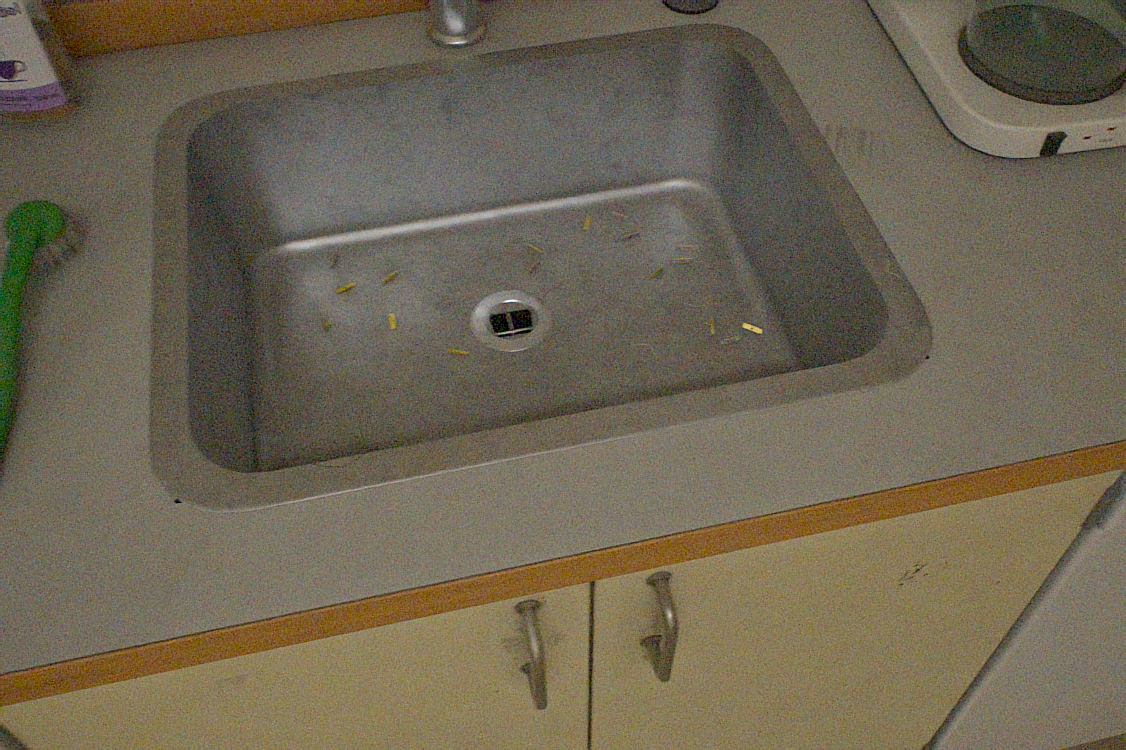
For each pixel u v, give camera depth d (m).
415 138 0.961
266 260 0.996
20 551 0.635
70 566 0.629
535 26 0.970
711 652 0.859
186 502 0.654
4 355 0.698
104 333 0.743
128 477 0.668
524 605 0.716
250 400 0.878
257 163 0.941
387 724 0.823
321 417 0.890
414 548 0.634
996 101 0.838
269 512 0.650
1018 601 0.927
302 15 0.964
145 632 0.602
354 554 0.632
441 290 0.981
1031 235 0.794
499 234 1.025
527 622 0.711
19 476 0.669
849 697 1.022
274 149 0.937
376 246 1.016
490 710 0.848
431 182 0.998
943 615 0.912
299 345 0.940
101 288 0.770
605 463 0.670
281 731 0.789
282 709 0.761
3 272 0.730
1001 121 0.823
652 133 1.015
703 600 0.780
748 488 0.658
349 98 0.918
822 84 0.911
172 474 0.666
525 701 0.850
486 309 0.965
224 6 0.941
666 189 1.057
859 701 1.038
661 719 0.952
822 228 0.834
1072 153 0.852
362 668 0.740
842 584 0.814
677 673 0.877
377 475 0.664
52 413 0.700
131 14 0.927
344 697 0.769
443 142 0.970
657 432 0.685
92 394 0.709
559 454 0.675
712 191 1.041
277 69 0.933
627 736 0.966
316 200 0.984
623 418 0.690
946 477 0.663
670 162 1.043
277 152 0.940
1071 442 0.677
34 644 0.598
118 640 0.599
